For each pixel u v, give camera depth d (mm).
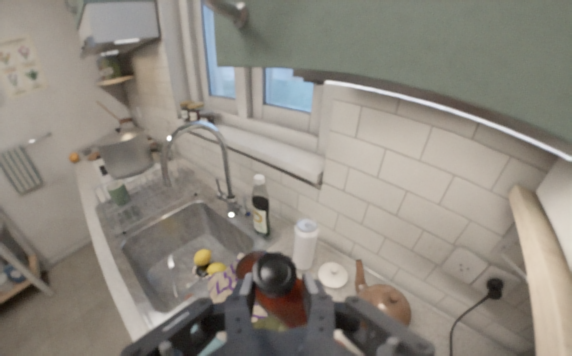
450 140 322
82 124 1302
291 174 659
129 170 969
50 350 936
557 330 92
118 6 548
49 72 945
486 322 415
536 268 148
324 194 599
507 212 301
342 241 643
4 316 995
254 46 148
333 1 96
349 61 112
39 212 1256
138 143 953
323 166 591
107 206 816
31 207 1189
